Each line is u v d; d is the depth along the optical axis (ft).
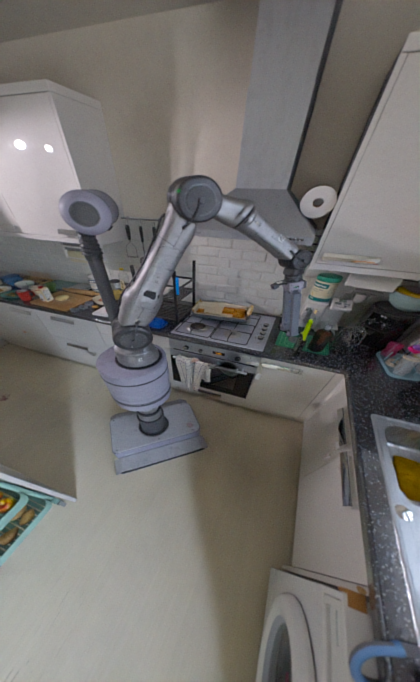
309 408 5.186
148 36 3.088
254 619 3.256
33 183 4.189
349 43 2.637
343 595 1.868
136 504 4.406
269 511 4.362
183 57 3.123
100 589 3.462
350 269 3.505
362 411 3.225
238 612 3.307
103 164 4.196
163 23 2.967
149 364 3.093
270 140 3.010
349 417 3.228
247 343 4.561
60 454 5.191
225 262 5.089
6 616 3.226
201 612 3.299
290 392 4.983
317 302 4.614
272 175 3.267
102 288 2.903
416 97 2.203
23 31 3.348
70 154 3.620
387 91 2.232
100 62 3.424
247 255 4.811
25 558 3.731
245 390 5.396
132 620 3.223
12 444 5.364
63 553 3.793
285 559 3.795
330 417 4.074
